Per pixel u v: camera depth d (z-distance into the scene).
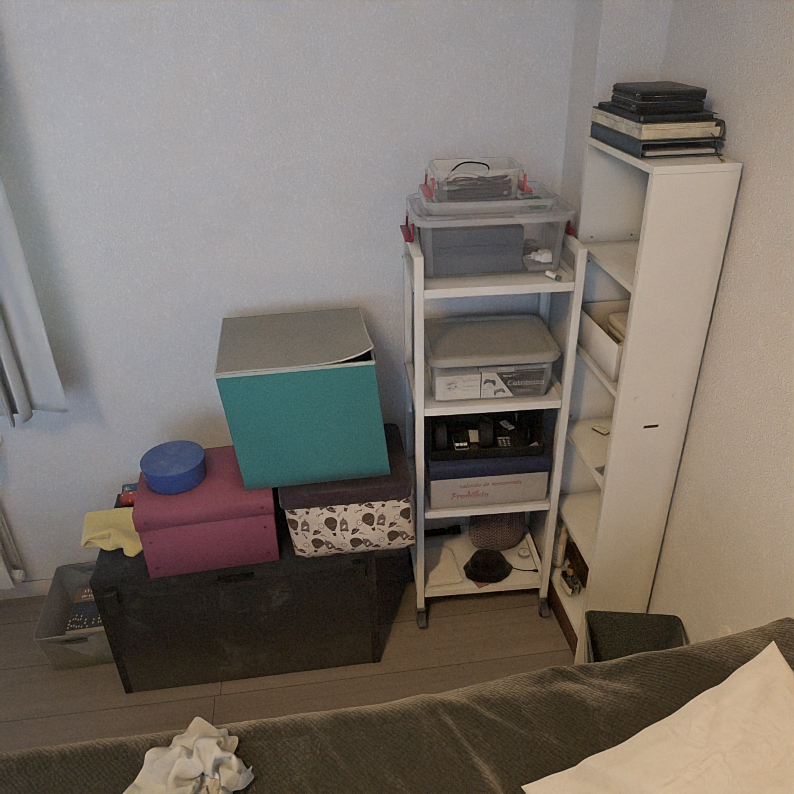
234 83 1.739
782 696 1.049
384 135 1.849
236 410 1.699
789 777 0.951
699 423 1.683
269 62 1.727
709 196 1.429
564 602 2.178
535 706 1.337
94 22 1.633
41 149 1.750
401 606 2.357
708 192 1.424
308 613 2.017
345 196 1.913
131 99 1.724
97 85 1.698
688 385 1.654
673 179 1.401
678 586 1.855
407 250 1.958
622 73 1.697
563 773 1.156
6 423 2.102
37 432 2.131
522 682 1.399
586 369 2.001
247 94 1.755
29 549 2.337
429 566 2.299
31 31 1.624
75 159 1.772
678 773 1.019
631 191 1.761
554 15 1.763
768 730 1.014
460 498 2.066
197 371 2.106
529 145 1.915
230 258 1.953
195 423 2.192
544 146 1.922
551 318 2.159
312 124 1.811
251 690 2.081
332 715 1.331
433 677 2.108
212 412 2.181
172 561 1.837
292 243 1.957
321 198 1.907
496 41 1.775
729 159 1.431
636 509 1.825
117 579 1.860
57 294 1.934
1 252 1.657
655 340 1.580
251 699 2.054
